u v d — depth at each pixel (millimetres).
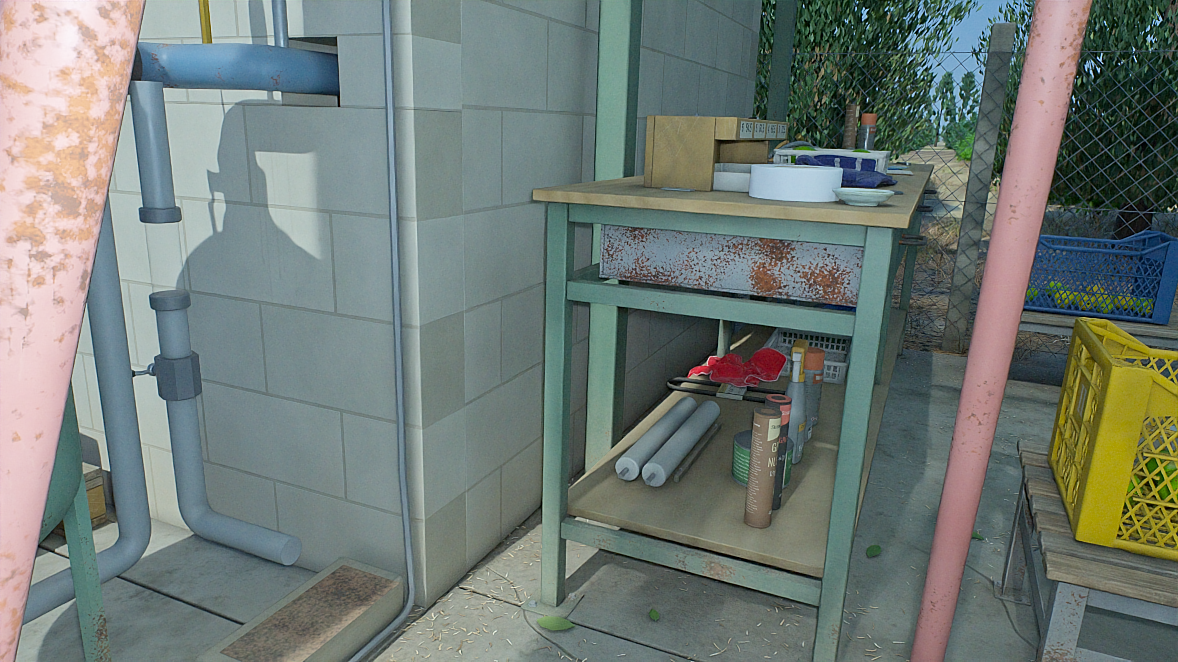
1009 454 2464
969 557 1850
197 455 1469
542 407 1959
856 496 1283
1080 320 1448
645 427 2004
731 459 1826
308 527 1678
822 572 1382
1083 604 1165
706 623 1570
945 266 5532
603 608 1608
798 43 6154
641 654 1471
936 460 2400
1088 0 478
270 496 1707
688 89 2688
